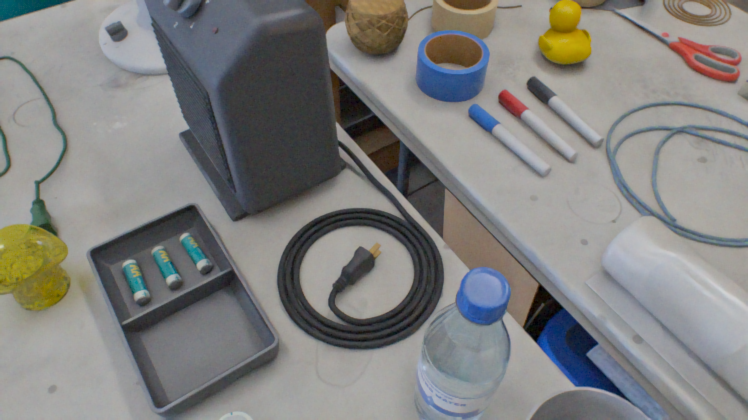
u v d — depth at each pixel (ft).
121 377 1.699
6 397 1.658
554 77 2.601
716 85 2.577
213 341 1.760
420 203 5.245
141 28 2.636
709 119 2.436
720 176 2.231
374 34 2.540
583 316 1.938
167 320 1.802
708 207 2.133
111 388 1.678
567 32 2.595
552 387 1.694
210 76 1.570
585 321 1.940
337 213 2.070
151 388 1.634
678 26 2.863
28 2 5.675
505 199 2.146
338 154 2.072
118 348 1.756
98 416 1.627
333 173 2.114
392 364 1.733
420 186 5.375
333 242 2.013
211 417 1.628
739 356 1.571
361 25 2.535
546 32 2.630
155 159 2.254
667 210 2.101
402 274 1.934
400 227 2.030
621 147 2.325
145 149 2.287
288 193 2.041
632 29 2.843
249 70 1.572
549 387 1.694
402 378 1.706
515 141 2.268
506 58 2.685
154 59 2.559
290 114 1.778
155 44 2.594
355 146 2.312
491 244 3.138
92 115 2.408
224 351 1.740
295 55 1.629
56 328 1.795
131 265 1.875
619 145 2.313
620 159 2.283
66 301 1.855
